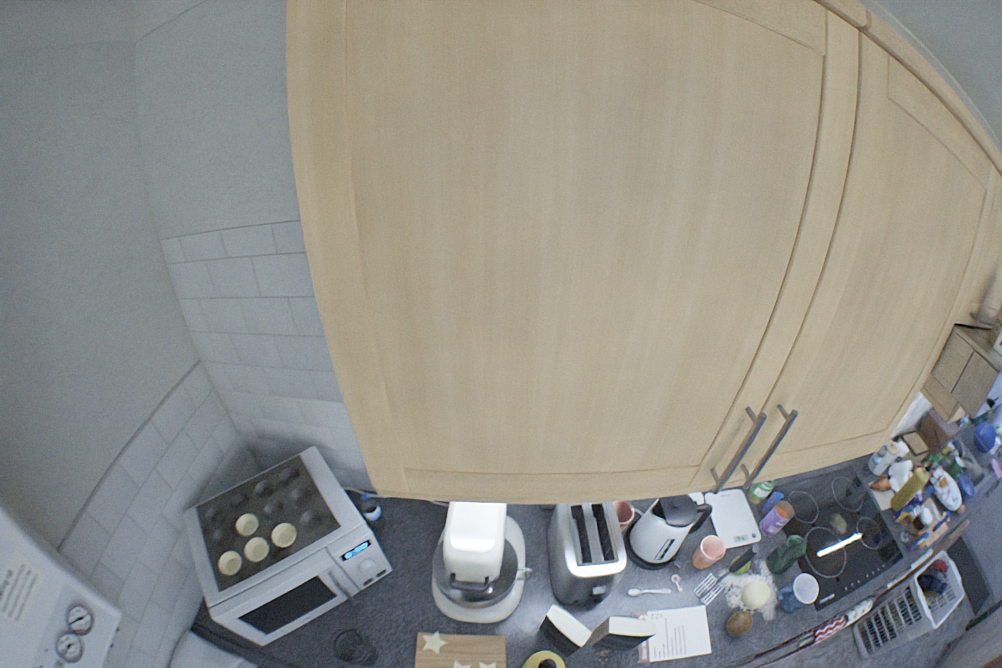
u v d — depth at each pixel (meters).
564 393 0.426
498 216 0.318
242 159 0.554
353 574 0.721
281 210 0.615
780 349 0.382
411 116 0.271
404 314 0.374
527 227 0.323
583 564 0.713
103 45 0.275
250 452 1.022
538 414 0.445
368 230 0.326
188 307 0.726
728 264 0.332
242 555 0.577
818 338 0.372
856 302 0.344
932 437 0.856
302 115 0.260
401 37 0.233
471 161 0.292
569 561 0.723
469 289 0.357
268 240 0.640
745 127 0.257
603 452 0.484
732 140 0.265
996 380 0.215
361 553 0.712
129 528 0.464
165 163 0.535
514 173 0.297
